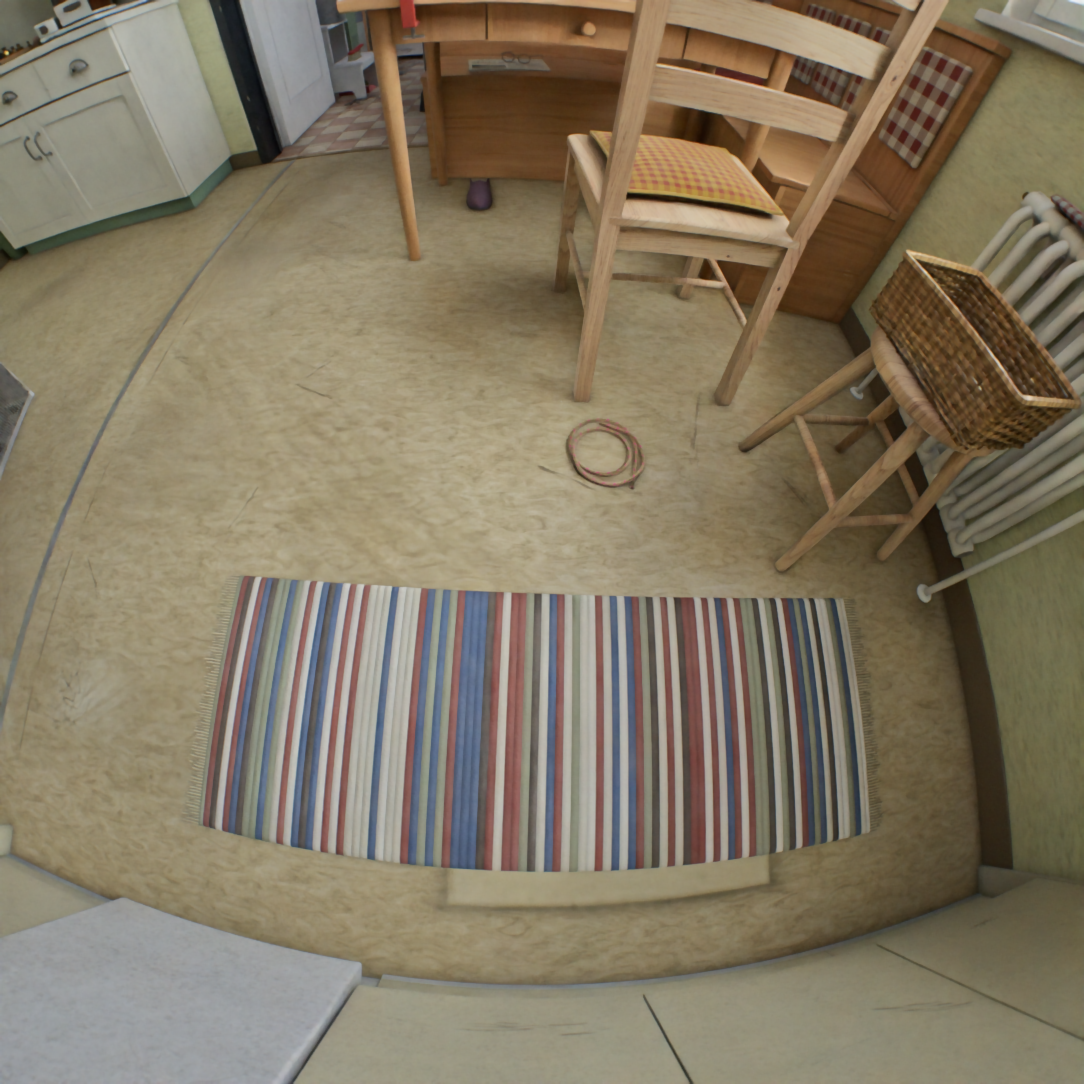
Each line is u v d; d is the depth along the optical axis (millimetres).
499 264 1286
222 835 633
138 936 392
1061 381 425
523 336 1144
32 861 540
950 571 864
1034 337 453
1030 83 438
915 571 907
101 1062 181
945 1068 198
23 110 878
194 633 785
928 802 684
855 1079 225
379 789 691
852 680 792
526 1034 370
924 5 271
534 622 828
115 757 663
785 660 809
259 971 407
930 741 739
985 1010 247
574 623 830
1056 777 512
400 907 612
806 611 853
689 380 1106
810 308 1246
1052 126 432
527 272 1271
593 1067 309
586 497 947
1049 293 484
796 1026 328
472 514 920
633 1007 421
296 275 1260
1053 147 447
